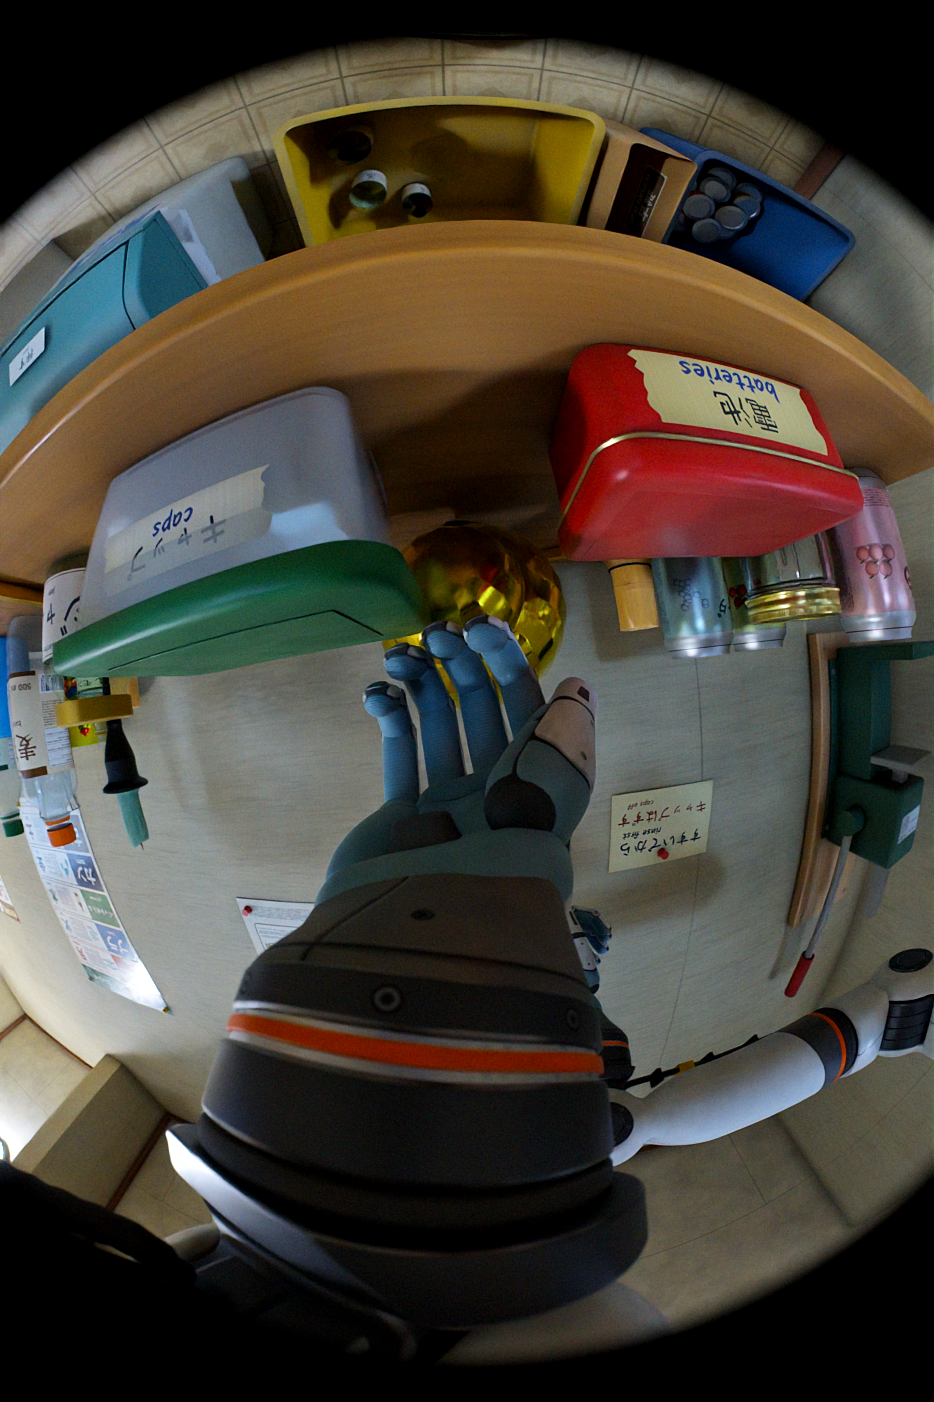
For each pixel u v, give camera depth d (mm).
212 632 99
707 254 292
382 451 153
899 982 101
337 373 95
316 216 205
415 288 64
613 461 91
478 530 213
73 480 83
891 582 128
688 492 94
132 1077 468
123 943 429
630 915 426
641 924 427
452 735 157
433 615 199
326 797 413
